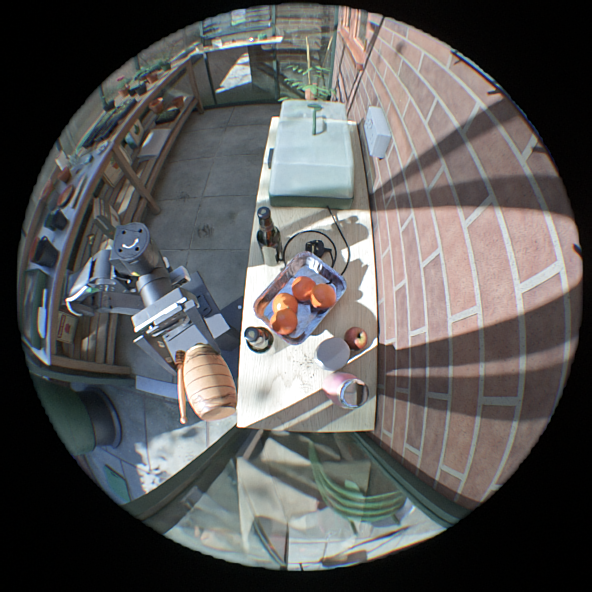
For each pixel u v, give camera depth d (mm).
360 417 598
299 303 688
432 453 296
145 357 1367
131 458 1135
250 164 1801
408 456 374
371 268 720
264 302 669
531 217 155
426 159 382
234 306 1462
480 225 252
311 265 710
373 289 702
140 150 1491
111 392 1279
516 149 149
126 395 1284
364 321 675
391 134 547
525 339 165
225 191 1722
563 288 111
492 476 133
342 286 667
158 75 1205
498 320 216
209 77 1661
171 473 1138
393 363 543
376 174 713
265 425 591
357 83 846
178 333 740
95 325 1160
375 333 665
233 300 1487
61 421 584
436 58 223
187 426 1255
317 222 762
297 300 690
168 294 346
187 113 1754
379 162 673
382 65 500
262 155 1831
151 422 1244
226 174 1772
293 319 592
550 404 92
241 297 1478
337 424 593
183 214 1666
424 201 411
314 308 684
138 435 1204
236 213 1664
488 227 235
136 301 568
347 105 1132
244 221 1645
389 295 608
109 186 1456
